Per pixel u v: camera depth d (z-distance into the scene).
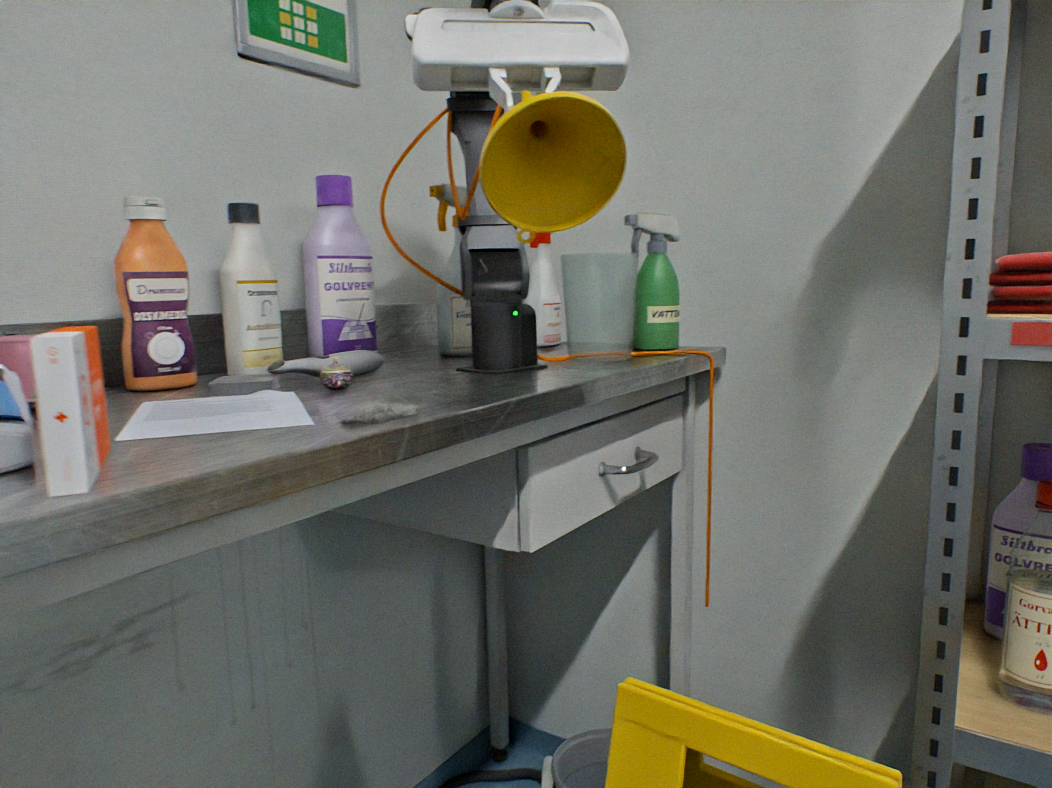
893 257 1.117
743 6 1.184
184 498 0.465
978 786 1.156
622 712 0.810
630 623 1.463
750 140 1.207
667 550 1.395
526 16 0.705
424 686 1.452
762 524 1.287
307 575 1.192
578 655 1.543
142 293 0.831
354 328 1.049
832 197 1.152
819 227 1.168
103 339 0.890
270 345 0.956
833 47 1.122
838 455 1.201
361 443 0.584
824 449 1.212
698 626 1.382
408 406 0.672
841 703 1.256
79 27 0.858
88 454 0.445
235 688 1.096
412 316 1.325
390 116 1.268
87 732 0.924
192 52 0.972
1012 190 1.025
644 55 1.285
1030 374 1.044
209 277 1.015
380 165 1.258
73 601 0.899
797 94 1.159
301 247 1.136
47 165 0.841
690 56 1.241
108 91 0.889
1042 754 0.766
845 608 1.230
